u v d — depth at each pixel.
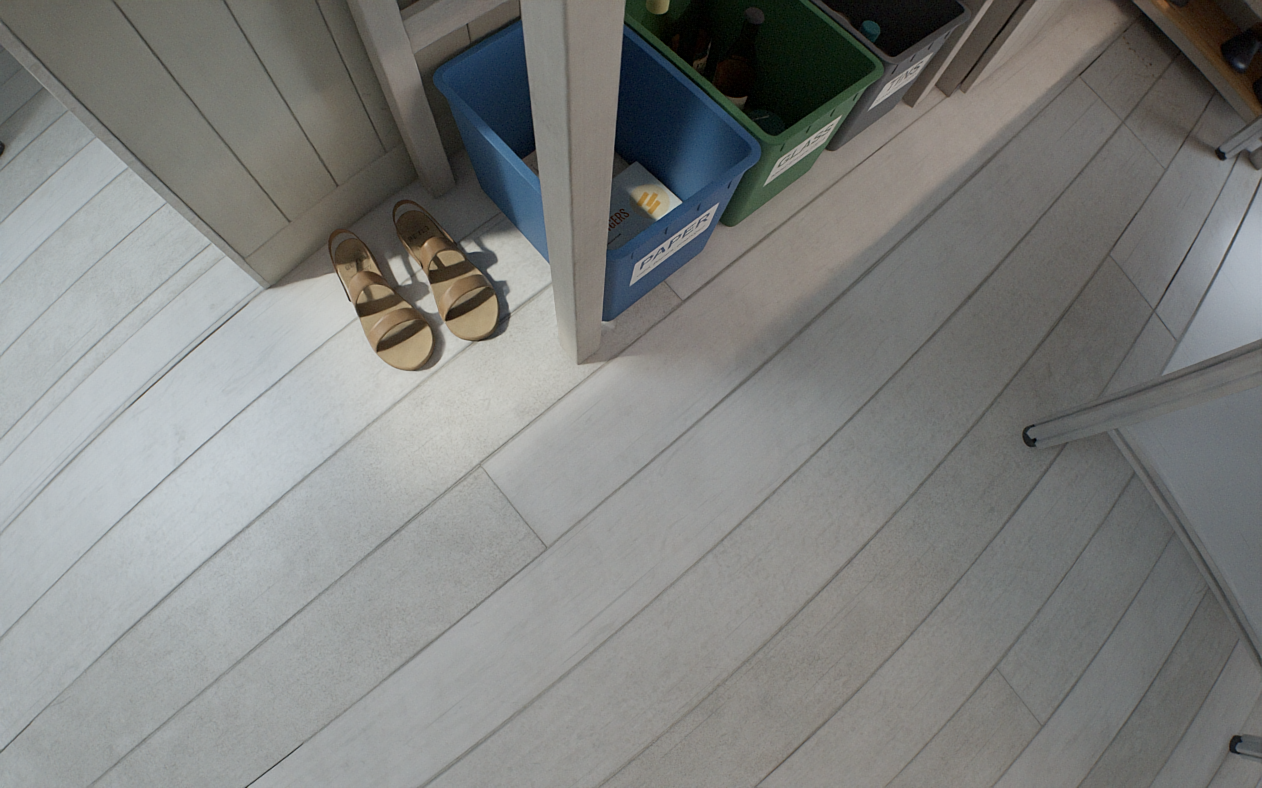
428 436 0.898
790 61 0.907
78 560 0.817
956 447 0.929
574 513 0.881
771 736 0.813
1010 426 0.943
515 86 0.861
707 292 0.972
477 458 0.893
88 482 0.848
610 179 0.499
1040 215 1.052
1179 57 1.239
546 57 0.346
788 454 0.915
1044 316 0.997
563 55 0.328
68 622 0.789
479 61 0.770
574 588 0.855
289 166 0.779
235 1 0.525
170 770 0.747
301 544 0.849
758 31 0.913
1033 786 0.795
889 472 0.915
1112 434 0.749
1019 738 0.816
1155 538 0.904
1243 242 0.809
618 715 0.814
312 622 0.822
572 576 0.859
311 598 0.831
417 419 0.903
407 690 0.807
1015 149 1.089
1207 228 1.088
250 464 0.873
